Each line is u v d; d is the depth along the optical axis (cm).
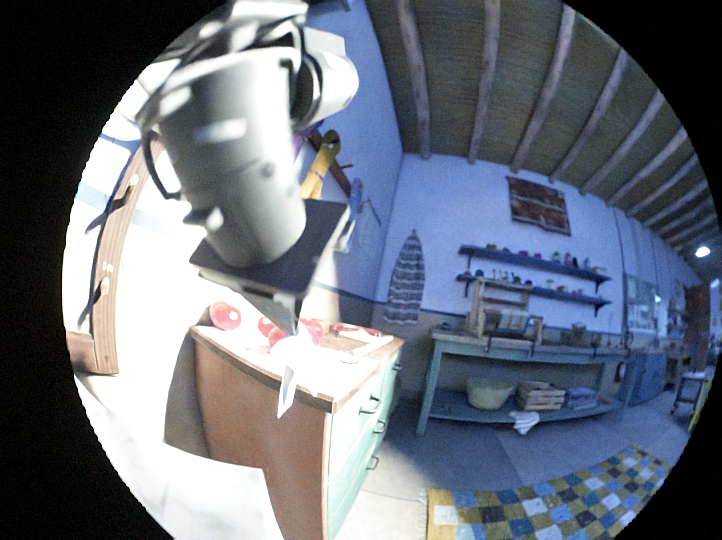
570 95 72.0
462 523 41.4
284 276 9.3
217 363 31.8
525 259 172.7
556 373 164.7
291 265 9.7
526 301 143.3
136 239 16.2
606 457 48.7
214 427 30.3
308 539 21.6
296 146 52.5
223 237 7.1
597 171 137.7
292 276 9.5
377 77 103.5
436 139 197.5
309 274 9.6
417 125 181.0
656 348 98.6
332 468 29.0
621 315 152.4
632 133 50.3
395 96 143.3
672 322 100.0
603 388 144.4
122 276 13.4
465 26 50.6
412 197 218.8
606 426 87.4
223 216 6.2
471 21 43.7
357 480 50.6
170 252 26.5
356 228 136.5
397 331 200.7
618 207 165.9
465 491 63.4
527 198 193.0
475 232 201.9
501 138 167.3
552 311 176.0
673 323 97.4
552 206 186.5
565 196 188.0
